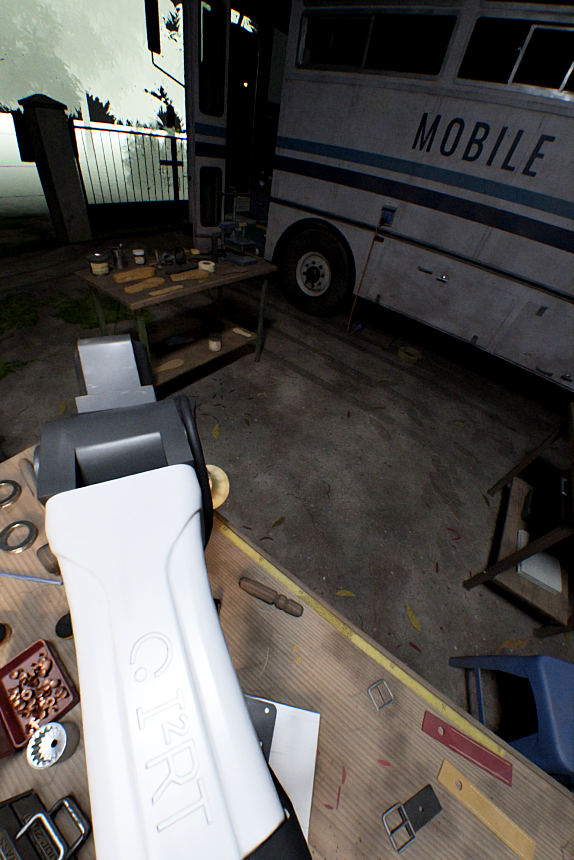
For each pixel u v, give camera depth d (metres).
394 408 2.402
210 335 2.126
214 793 0.069
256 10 2.727
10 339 2.311
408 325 3.673
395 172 2.193
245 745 0.079
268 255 3.267
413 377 2.793
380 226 2.463
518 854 0.344
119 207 4.434
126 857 0.061
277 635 0.503
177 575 0.107
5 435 1.662
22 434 1.687
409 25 2.912
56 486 0.119
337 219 2.625
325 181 2.522
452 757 0.414
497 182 1.880
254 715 0.404
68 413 1.854
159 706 0.080
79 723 0.384
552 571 1.303
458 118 1.818
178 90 14.174
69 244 4.084
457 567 1.518
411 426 2.275
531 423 2.579
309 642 0.502
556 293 1.983
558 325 2.066
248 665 0.466
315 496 1.704
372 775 0.391
